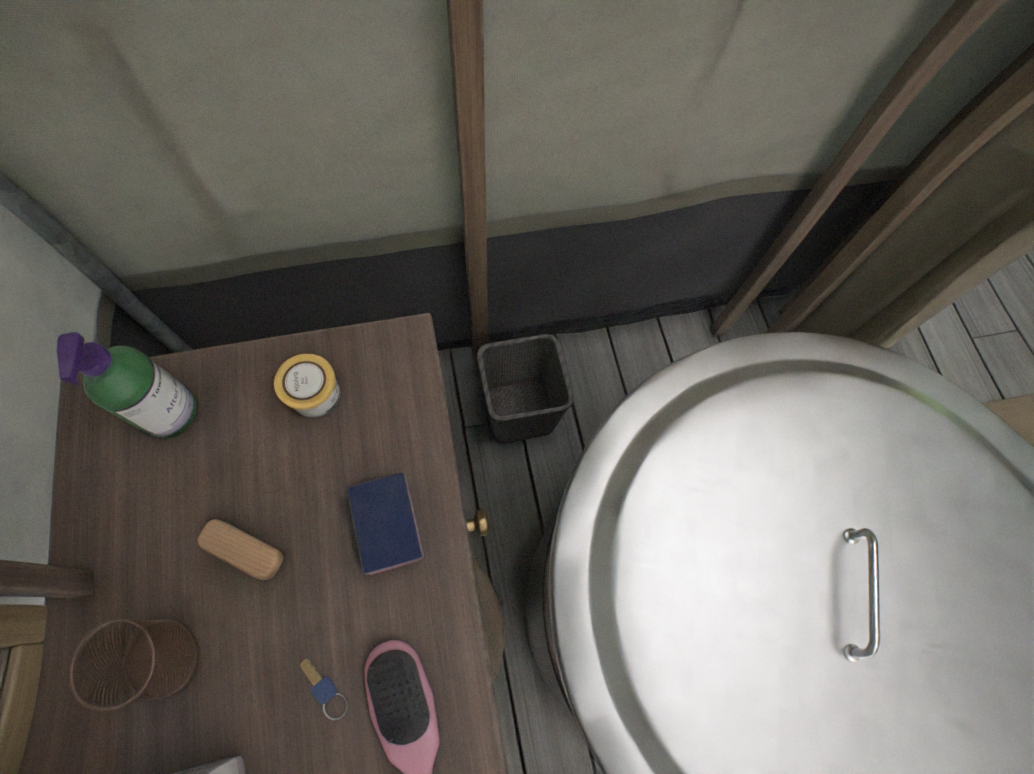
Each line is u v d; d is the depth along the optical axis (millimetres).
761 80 879
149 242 949
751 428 676
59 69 653
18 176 778
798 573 618
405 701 609
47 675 632
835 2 770
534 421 1342
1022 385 1580
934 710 570
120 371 611
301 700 627
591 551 636
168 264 1008
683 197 1104
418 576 675
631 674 582
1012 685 581
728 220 1229
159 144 776
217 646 646
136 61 663
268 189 900
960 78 934
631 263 1292
